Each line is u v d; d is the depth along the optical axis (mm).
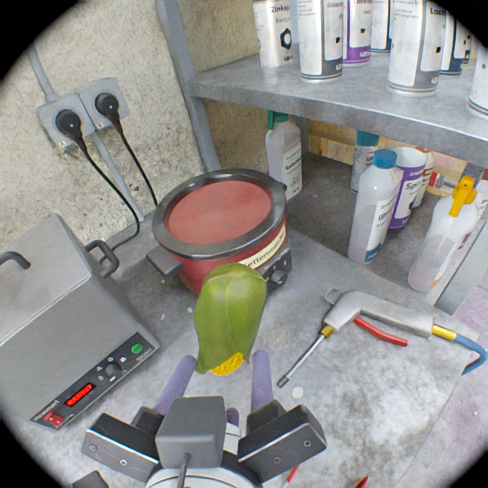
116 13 392
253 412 175
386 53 464
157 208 402
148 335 348
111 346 310
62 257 276
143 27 438
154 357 381
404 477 828
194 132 611
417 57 273
